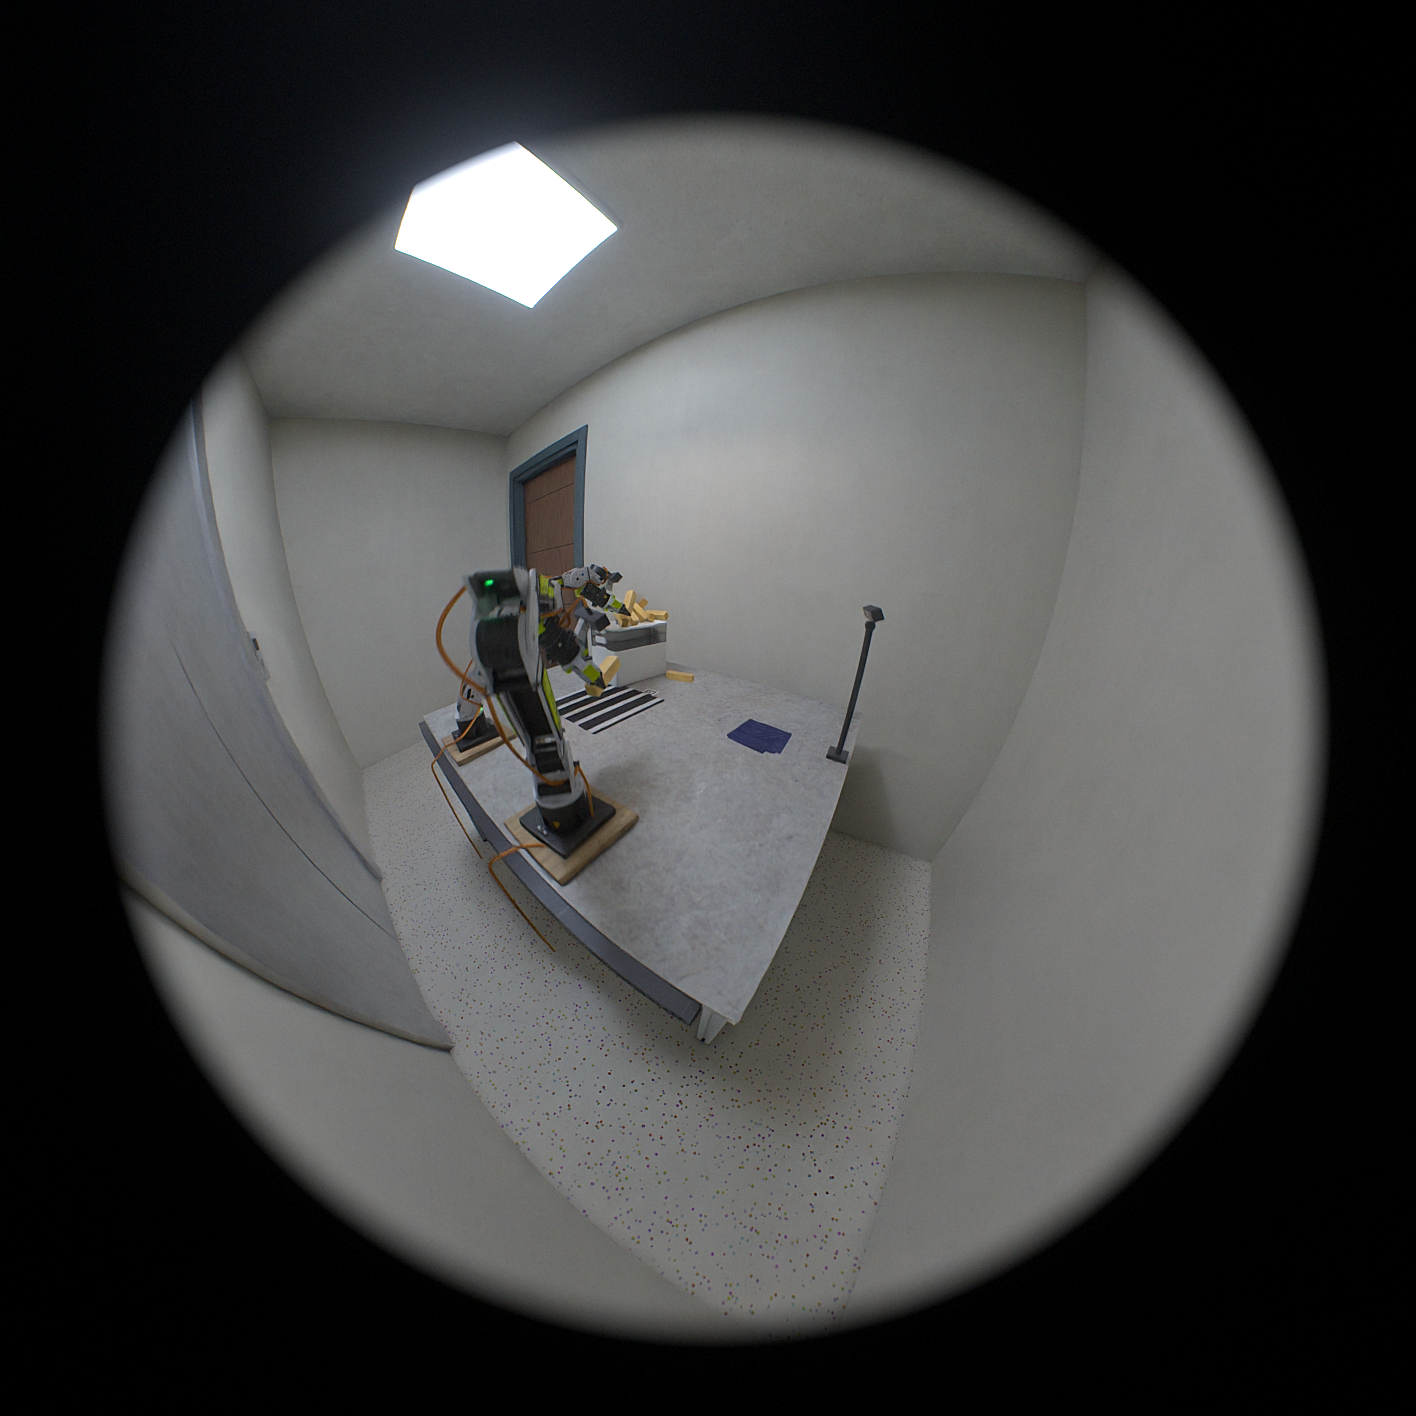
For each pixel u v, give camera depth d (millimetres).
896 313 387
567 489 1570
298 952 182
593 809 540
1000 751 897
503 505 1861
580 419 1207
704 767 742
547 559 1938
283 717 496
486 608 263
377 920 586
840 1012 689
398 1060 236
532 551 2002
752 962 337
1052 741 570
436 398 800
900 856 1297
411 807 1266
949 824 1123
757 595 1225
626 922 379
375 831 1039
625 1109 418
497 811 536
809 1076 514
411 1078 224
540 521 1823
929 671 973
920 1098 361
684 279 445
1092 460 300
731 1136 372
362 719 1396
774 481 965
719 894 438
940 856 1157
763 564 1152
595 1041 583
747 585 1228
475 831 1241
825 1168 273
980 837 855
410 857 989
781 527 1044
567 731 851
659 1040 617
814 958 881
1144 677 255
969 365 387
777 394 766
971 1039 370
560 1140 306
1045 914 384
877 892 1123
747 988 303
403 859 965
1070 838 400
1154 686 230
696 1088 493
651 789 656
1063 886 367
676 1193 233
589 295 470
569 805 466
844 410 696
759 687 1260
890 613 974
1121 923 189
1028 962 360
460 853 1102
